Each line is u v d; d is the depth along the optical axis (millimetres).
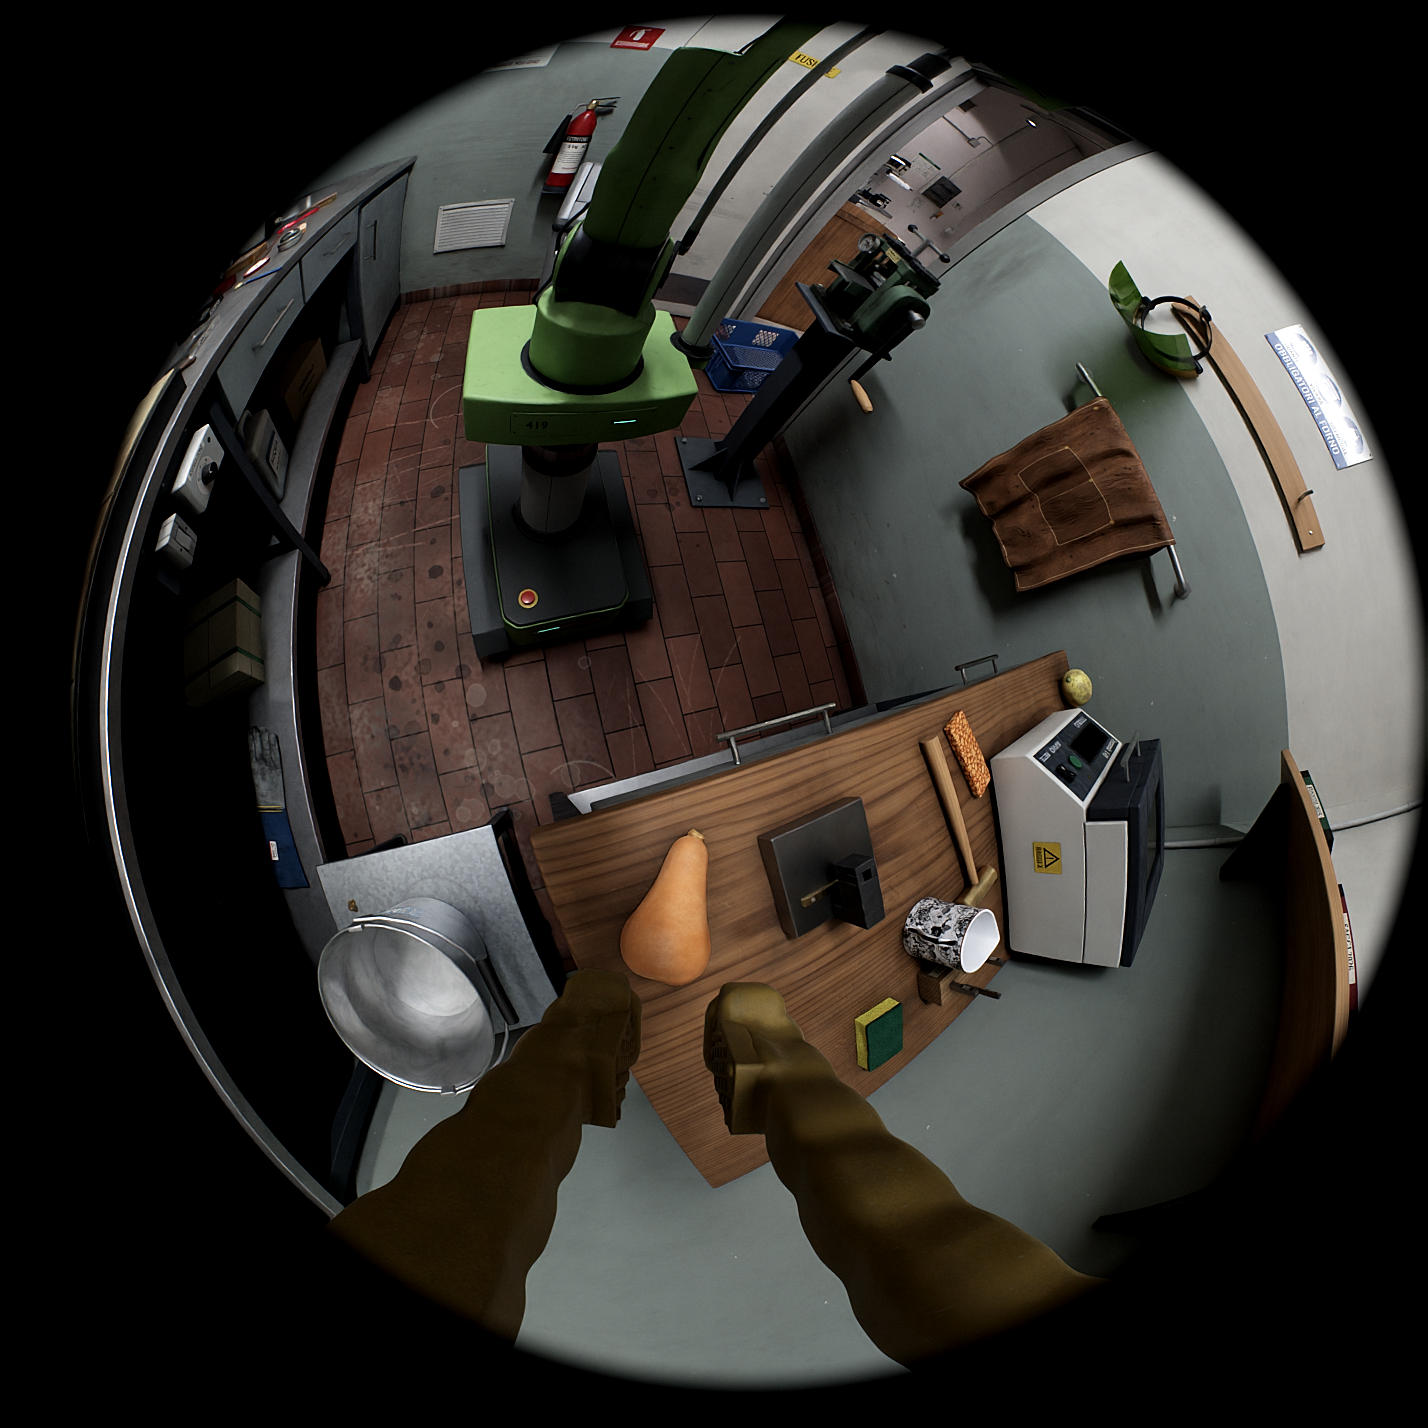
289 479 526
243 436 281
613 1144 348
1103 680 791
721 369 1466
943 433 995
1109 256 308
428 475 951
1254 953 198
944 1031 466
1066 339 565
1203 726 562
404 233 449
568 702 1113
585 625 1030
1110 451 564
